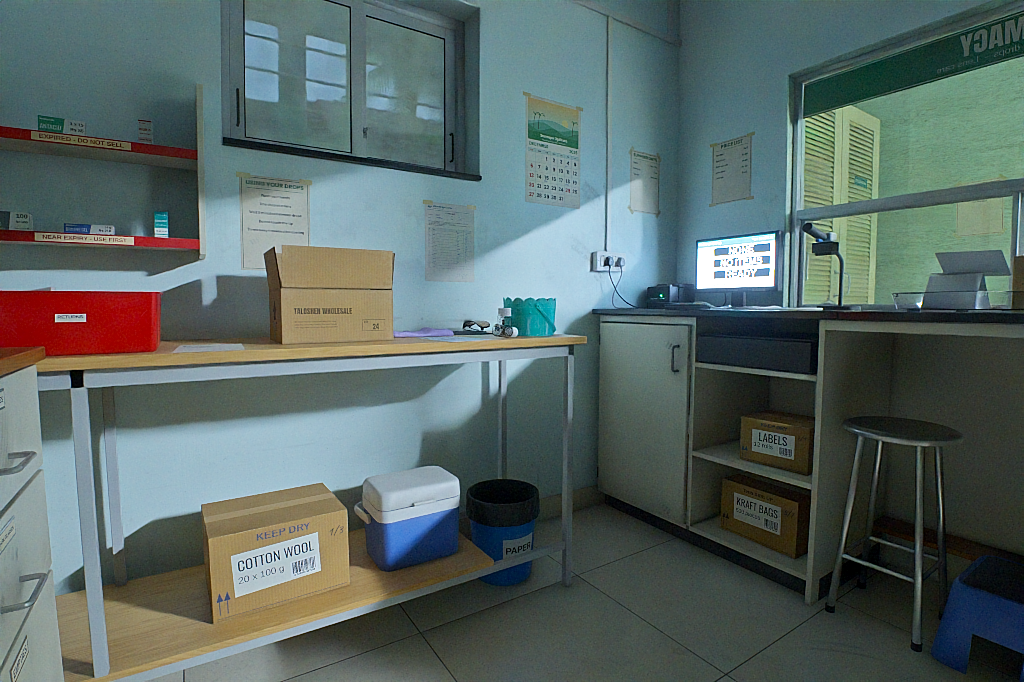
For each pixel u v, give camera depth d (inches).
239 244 61.36
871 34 72.91
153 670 42.59
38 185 50.75
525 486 74.30
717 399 79.56
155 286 56.93
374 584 55.50
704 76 97.32
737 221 92.87
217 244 60.08
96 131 53.09
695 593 65.88
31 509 32.48
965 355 64.45
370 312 55.23
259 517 52.36
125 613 49.15
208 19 58.02
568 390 65.89
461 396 79.25
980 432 63.34
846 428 59.80
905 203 71.96
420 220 73.92
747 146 90.52
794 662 52.42
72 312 38.86
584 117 89.42
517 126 81.99
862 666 51.47
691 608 62.55
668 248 103.20
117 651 43.53
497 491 75.56
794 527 66.78
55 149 49.27
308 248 51.00
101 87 53.05
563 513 67.50
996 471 62.03
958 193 66.65
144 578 55.76
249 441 63.21
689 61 100.03
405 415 74.39
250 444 63.29
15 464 30.00
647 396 83.06
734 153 92.75
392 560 58.07
